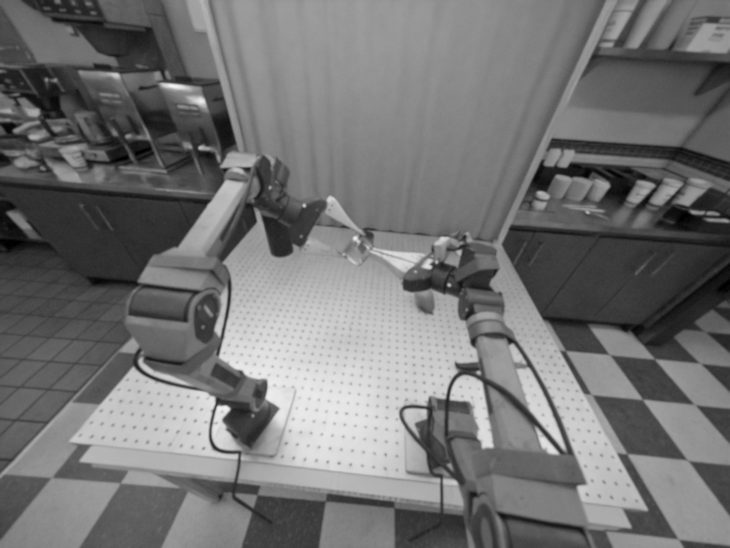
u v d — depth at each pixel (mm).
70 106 1702
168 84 1297
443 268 503
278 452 573
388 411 651
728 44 1332
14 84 1424
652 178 1652
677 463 1336
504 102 933
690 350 1885
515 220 1401
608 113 1677
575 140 1784
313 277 1017
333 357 756
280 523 1082
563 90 901
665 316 1770
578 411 679
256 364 727
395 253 596
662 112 1658
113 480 1159
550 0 773
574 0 770
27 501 1097
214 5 834
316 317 866
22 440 1255
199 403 641
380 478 550
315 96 965
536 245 1507
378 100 969
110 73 1306
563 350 1819
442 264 512
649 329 1862
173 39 1580
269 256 1103
